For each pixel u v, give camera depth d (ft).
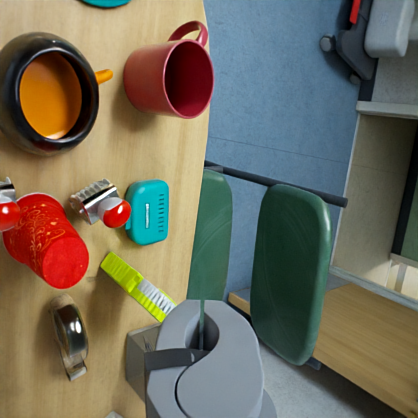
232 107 5.395
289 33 5.947
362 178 9.042
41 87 1.275
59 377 1.604
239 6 5.080
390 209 10.924
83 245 1.168
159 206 1.682
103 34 1.426
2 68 1.089
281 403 4.657
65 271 1.142
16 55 1.080
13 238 1.261
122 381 1.863
